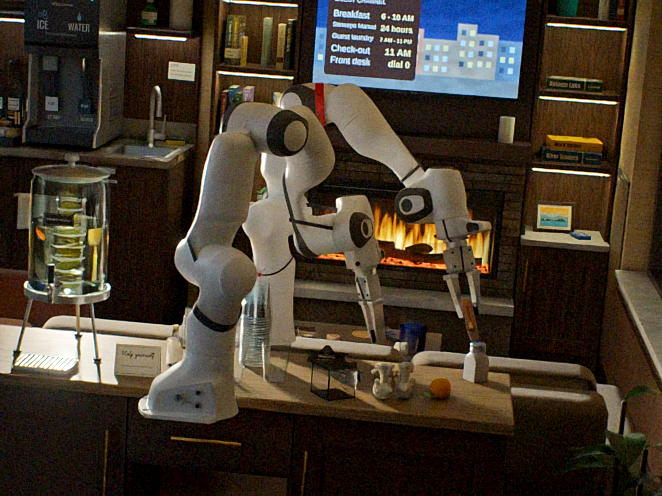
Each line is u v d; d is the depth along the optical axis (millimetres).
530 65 6645
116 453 3435
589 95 6646
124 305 6692
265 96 7082
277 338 3809
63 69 6777
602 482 3774
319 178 3291
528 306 6786
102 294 3564
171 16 6899
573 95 6655
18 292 5447
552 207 6909
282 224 3723
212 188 3105
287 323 3825
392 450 3356
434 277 6879
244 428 3386
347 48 6646
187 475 3841
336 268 6924
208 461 3412
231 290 3070
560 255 6722
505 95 6606
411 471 3369
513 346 6830
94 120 6808
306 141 3157
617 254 6357
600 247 6677
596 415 3733
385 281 6910
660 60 6013
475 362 3581
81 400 3419
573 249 6712
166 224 6605
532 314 6800
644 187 6122
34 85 6749
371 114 3567
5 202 6660
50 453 3462
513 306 6699
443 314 6776
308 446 3377
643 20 6222
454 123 6736
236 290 3073
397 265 6889
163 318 6723
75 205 3476
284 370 3511
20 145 6700
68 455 3458
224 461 3408
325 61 6669
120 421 3418
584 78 6816
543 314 6794
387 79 6653
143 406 3208
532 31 6614
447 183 3460
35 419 3450
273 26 7011
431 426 3319
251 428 3384
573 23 6592
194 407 3173
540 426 3748
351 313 6825
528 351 6857
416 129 6762
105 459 3394
